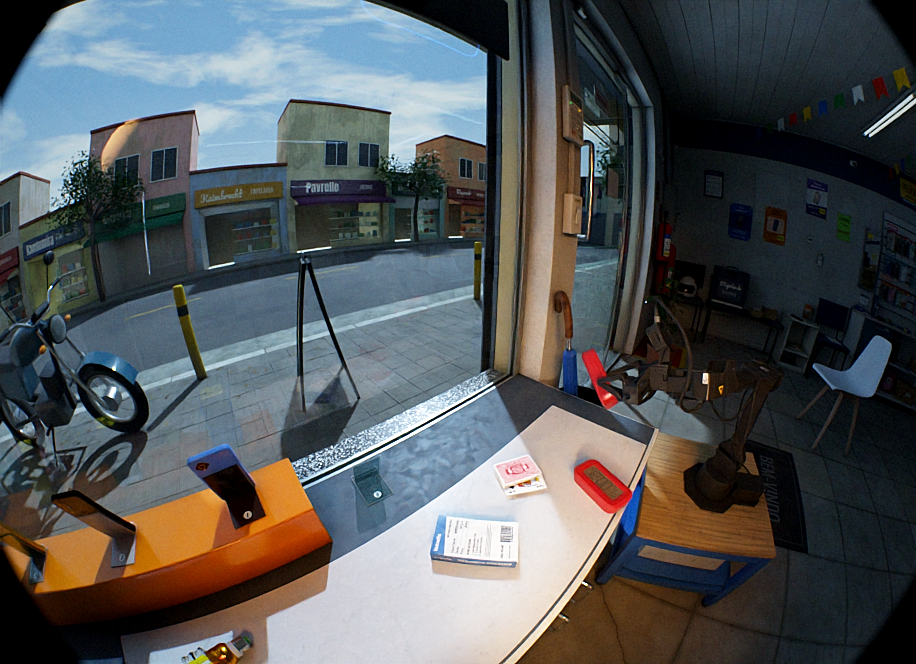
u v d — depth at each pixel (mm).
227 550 232
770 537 346
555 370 1017
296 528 320
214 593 202
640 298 2173
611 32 858
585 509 455
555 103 639
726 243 2406
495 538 386
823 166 1157
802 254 1693
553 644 467
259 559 272
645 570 558
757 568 319
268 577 274
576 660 399
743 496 496
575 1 688
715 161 2203
